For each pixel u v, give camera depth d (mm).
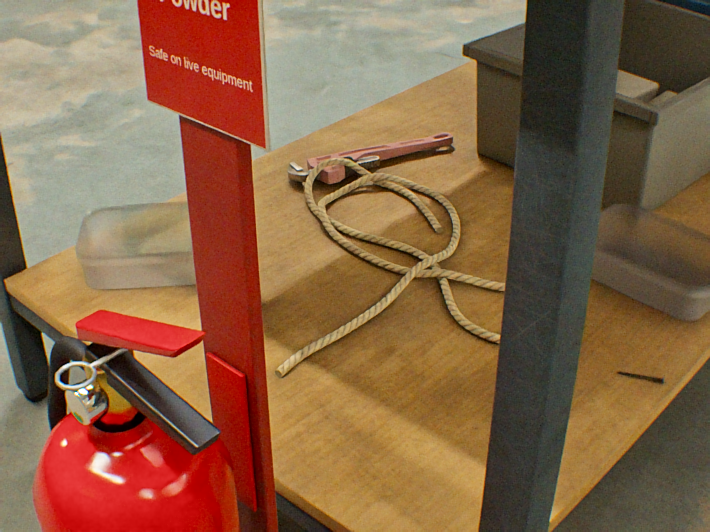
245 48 547
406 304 1118
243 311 665
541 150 524
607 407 954
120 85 2263
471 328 1063
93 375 585
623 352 1028
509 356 606
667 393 967
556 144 515
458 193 1337
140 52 2450
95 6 2812
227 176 614
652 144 1196
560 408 623
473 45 1348
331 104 2124
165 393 589
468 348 1045
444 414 957
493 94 1364
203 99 595
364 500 862
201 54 578
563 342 585
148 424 641
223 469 664
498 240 1231
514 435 631
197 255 678
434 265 1169
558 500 851
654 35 1550
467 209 1299
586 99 494
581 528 1085
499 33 1390
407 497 863
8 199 1152
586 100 494
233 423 731
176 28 586
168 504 619
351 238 1244
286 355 1045
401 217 1286
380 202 1321
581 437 919
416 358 1034
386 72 2277
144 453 630
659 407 957
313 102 2136
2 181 1136
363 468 897
